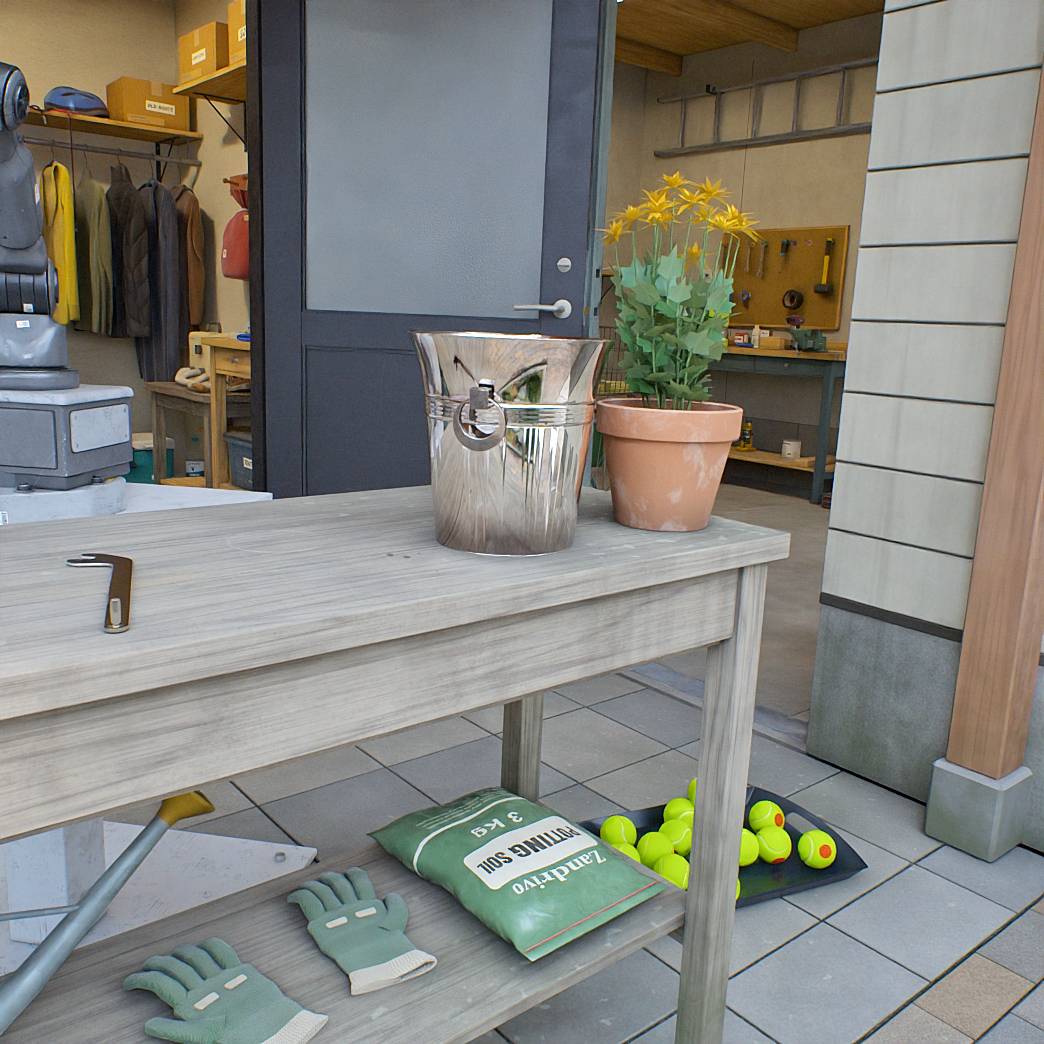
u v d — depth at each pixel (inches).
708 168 251.86
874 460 81.42
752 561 43.31
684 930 48.81
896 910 65.97
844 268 224.10
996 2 70.48
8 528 39.43
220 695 28.74
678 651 42.24
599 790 81.10
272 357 106.78
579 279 97.45
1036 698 73.14
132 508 56.20
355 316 103.71
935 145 74.90
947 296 75.33
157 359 180.22
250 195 108.60
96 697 25.69
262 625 28.74
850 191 221.80
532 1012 54.85
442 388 37.33
